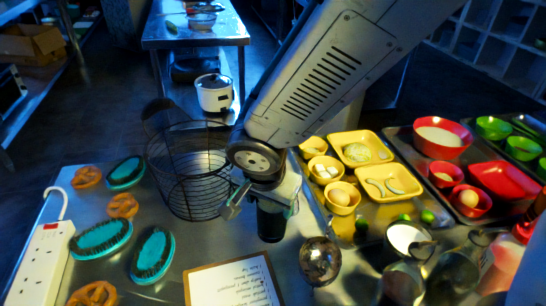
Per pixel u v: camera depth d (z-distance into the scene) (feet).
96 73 10.484
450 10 0.651
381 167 2.689
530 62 10.968
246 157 1.293
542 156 3.082
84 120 8.116
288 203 1.620
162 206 2.377
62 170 2.661
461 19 12.491
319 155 2.809
